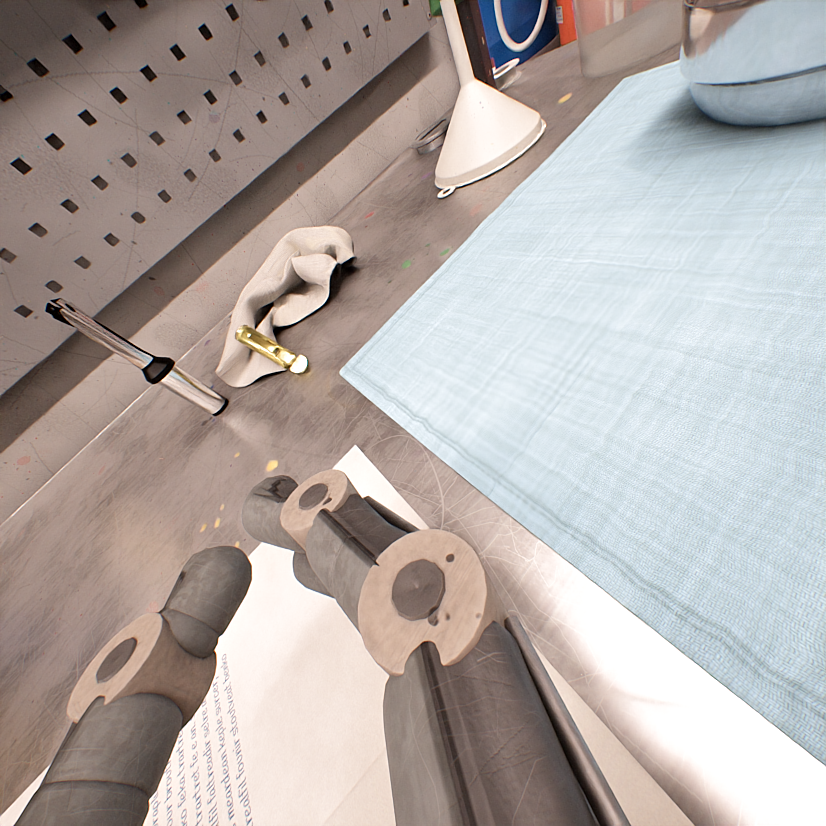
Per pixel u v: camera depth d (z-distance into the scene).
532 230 0.215
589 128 0.261
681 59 0.175
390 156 0.508
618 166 0.211
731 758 0.069
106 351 0.392
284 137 0.398
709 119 0.194
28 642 0.222
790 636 0.073
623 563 0.094
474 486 0.130
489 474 0.130
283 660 0.128
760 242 0.131
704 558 0.087
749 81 0.148
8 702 0.195
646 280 0.148
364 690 0.108
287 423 0.226
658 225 0.163
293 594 0.143
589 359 0.139
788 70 0.137
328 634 0.125
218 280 0.434
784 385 0.101
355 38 0.403
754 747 0.068
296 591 0.143
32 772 0.156
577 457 0.117
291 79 0.381
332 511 0.051
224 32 0.334
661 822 0.068
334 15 0.382
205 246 0.411
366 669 0.112
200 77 0.336
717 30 0.146
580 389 0.132
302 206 0.460
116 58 0.299
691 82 0.179
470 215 0.276
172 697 0.054
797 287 0.116
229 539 0.185
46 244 0.317
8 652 0.227
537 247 0.203
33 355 0.341
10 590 0.283
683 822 0.067
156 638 0.055
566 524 0.107
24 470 0.389
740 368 0.109
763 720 0.070
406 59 0.468
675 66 0.253
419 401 0.173
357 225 0.414
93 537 0.266
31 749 0.165
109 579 0.219
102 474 0.337
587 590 0.096
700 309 0.127
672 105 0.222
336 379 0.228
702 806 0.067
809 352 0.102
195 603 0.062
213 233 0.411
